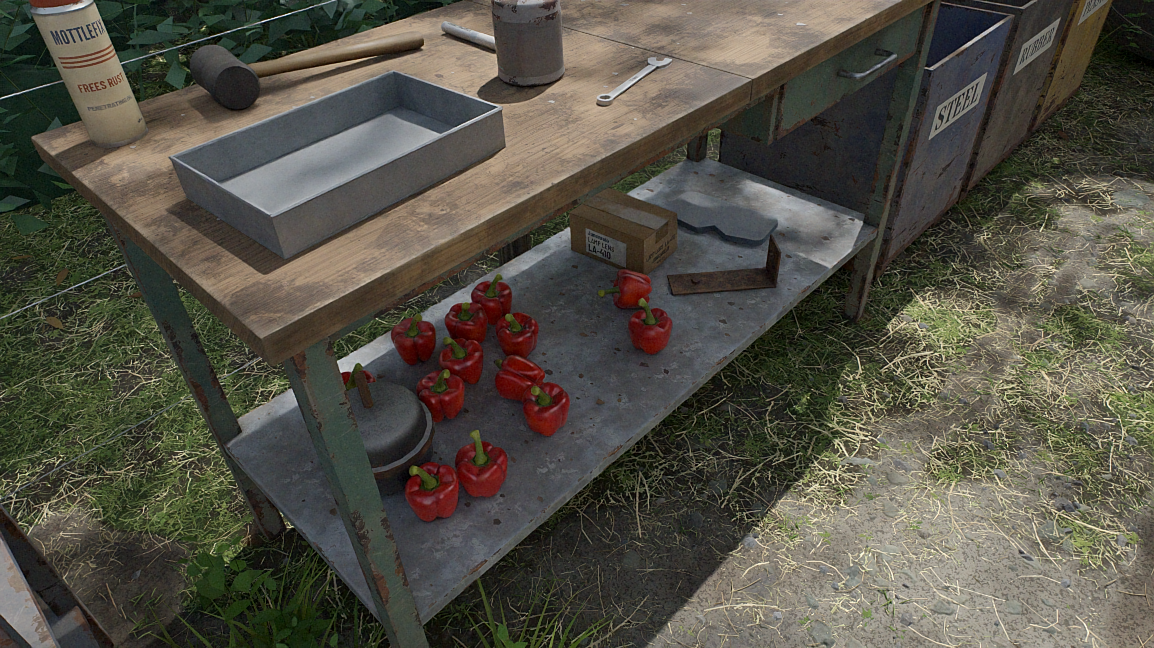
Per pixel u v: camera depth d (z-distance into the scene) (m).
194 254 0.745
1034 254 2.143
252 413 1.373
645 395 1.366
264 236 0.736
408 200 0.811
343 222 0.765
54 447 1.718
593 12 1.288
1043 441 1.611
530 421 1.267
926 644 1.279
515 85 1.049
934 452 1.601
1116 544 1.412
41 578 1.183
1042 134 2.714
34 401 1.824
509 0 0.979
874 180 1.710
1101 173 2.480
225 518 1.545
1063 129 2.737
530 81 1.033
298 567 1.448
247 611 1.299
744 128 1.242
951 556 1.407
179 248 0.755
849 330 1.920
